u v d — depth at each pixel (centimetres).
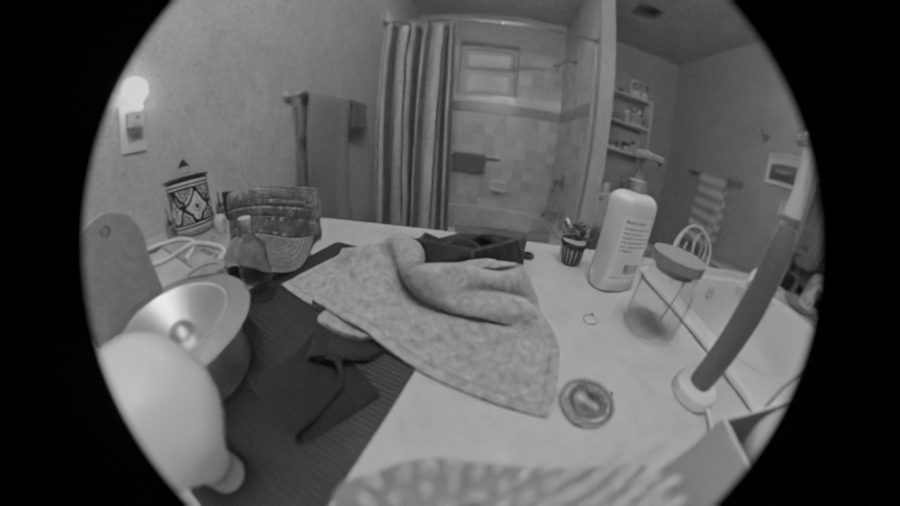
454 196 263.3
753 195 97.8
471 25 189.2
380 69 146.9
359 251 32.4
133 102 19.5
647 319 26.4
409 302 25.9
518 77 205.9
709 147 142.4
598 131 138.1
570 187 183.9
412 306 25.4
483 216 259.9
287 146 83.8
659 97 183.5
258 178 71.9
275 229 30.2
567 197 189.9
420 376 18.9
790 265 106.2
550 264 40.4
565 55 187.8
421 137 160.3
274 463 9.2
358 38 108.6
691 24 89.0
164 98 28.3
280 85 69.2
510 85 220.7
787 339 20.5
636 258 30.3
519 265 30.1
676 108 181.5
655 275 36.0
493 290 26.9
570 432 13.9
